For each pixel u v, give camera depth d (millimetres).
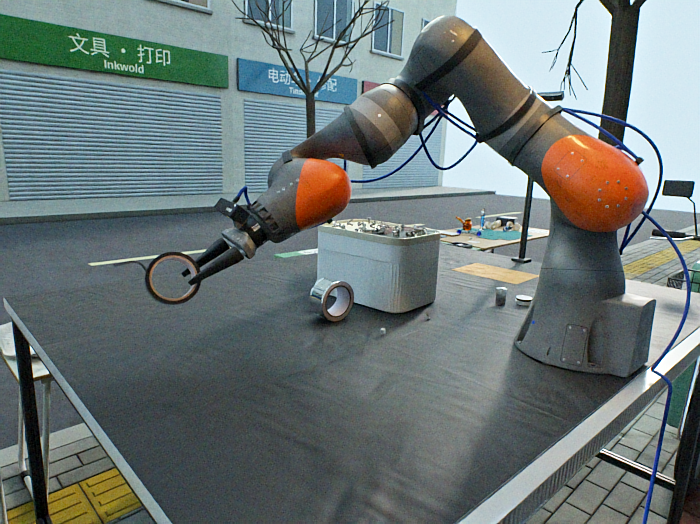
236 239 928
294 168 970
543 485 666
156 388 865
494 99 961
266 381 905
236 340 1092
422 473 660
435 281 1407
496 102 963
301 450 701
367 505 597
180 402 820
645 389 936
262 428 752
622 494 1992
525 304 1427
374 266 1319
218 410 799
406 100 988
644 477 1798
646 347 1020
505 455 707
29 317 1190
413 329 1201
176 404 813
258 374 932
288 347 1064
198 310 1283
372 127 958
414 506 598
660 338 1202
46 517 1473
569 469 728
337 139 998
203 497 601
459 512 591
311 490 619
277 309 1314
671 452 2296
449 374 961
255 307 1324
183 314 1249
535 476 668
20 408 1961
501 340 1150
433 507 598
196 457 677
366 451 704
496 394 887
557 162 941
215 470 651
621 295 1001
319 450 702
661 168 986
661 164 983
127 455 676
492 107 968
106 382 880
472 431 765
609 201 903
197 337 1102
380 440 732
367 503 600
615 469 2150
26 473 1947
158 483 623
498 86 953
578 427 794
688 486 1889
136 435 723
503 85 956
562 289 1014
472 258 2063
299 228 979
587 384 941
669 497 1986
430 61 959
